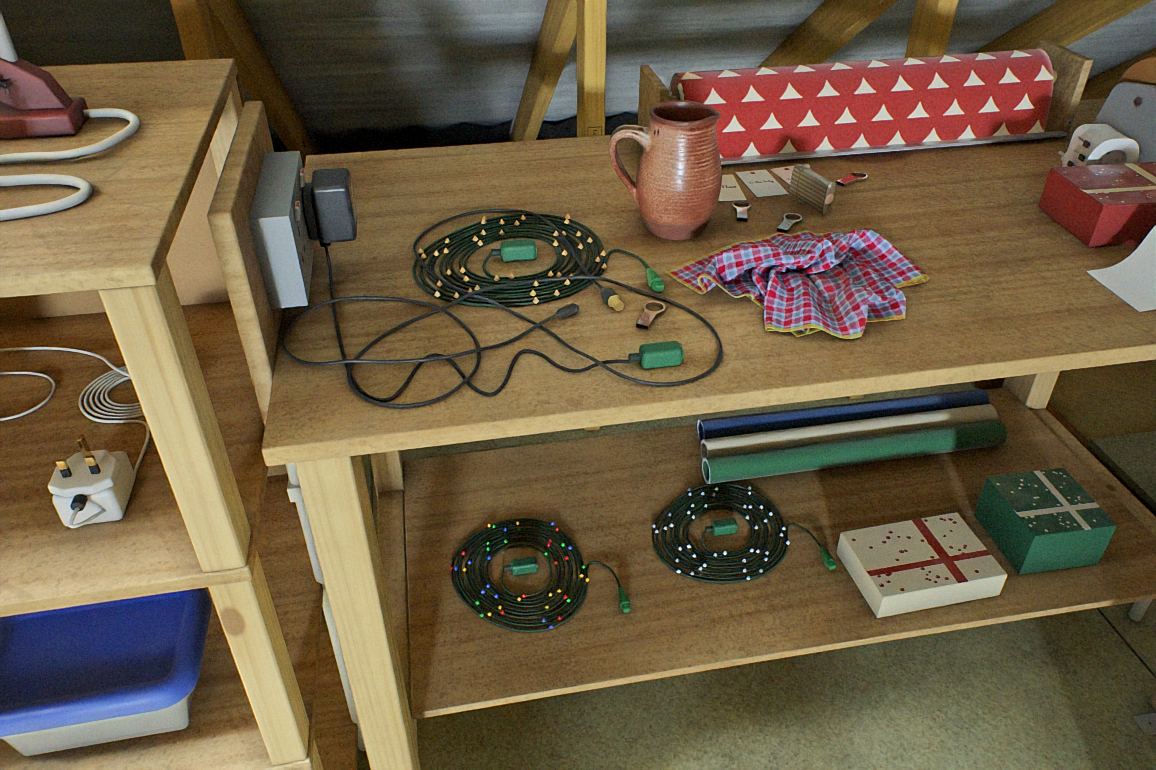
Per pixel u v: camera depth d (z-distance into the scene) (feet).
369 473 5.833
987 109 3.827
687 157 2.964
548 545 4.215
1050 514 4.045
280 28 5.675
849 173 3.643
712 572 4.087
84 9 5.119
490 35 6.153
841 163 3.727
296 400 2.400
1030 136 3.885
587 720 4.375
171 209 2.068
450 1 5.522
